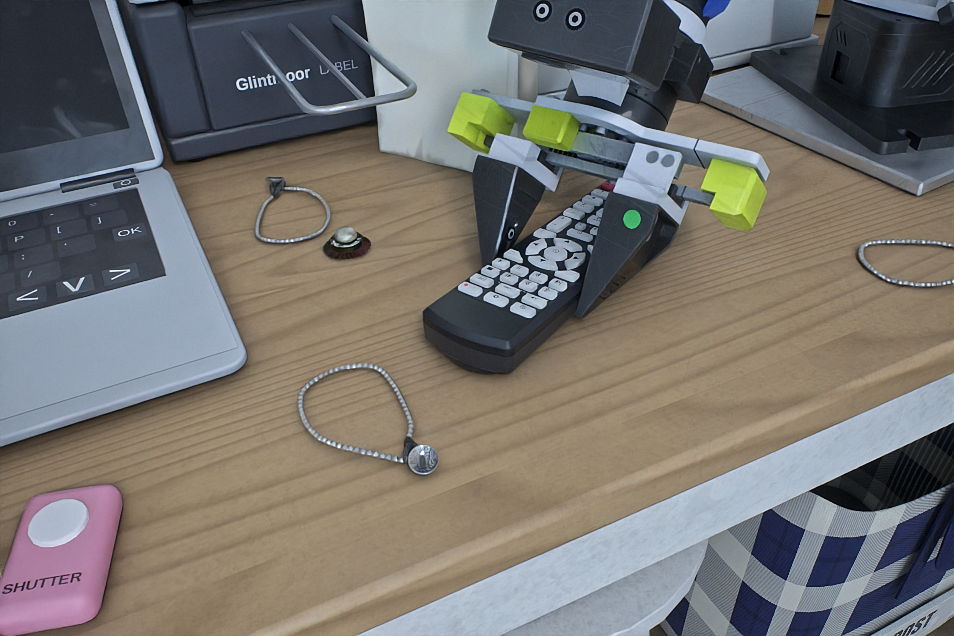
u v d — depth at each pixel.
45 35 0.462
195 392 0.353
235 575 0.276
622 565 0.395
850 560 0.743
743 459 0.335
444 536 0.287
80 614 0.256
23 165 0.475
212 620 0.262
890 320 0.382
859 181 0.496
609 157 0.379
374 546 0.284
